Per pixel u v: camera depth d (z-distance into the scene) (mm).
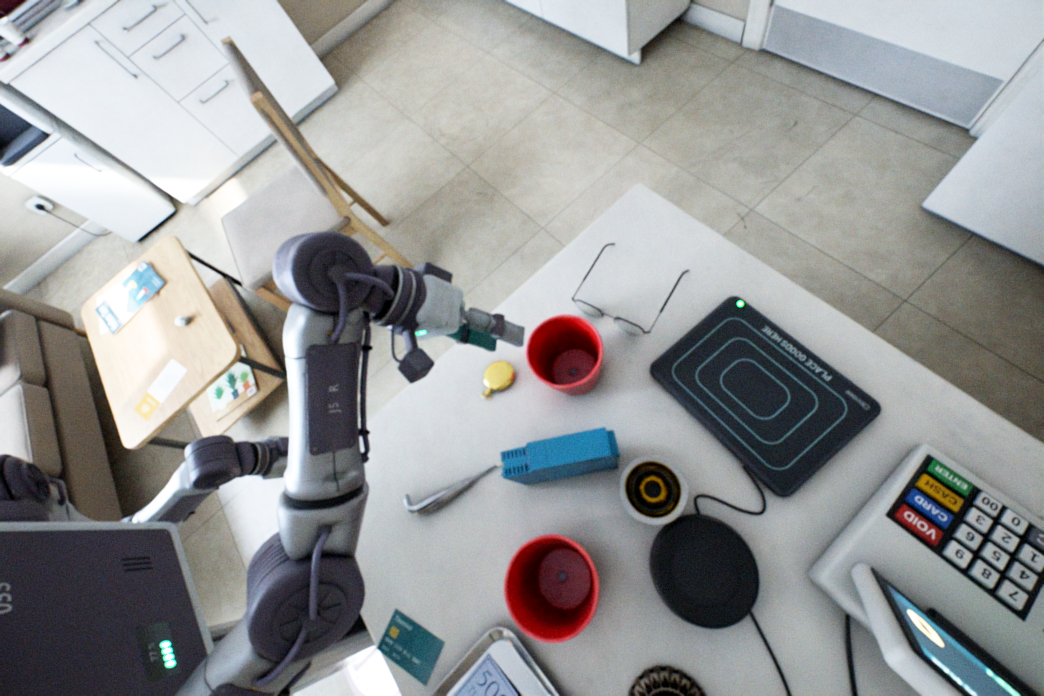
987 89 1465
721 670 487
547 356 652
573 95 2177
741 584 482
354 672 1168
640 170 1896
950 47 1464
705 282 667
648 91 2061
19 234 2546
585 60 2253
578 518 584
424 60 2610
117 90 2051
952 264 1431
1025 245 1291
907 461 499
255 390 1769
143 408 1520
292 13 2673
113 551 559
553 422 643
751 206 1695
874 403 534
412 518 641
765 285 642
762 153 1774
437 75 2521
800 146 1742
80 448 1774
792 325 610
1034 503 474
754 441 551
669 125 1951
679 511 499
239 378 1817
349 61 2814
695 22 2138
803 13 1741
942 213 1413
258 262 1567
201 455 704
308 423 379
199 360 1542
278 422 1867
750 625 495
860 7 1580
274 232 1602
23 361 1819
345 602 403
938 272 1432
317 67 2502
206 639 574
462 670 542
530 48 2403
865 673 456
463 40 2588
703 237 697
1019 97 1072
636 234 731
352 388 398
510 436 651
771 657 480
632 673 506
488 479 635
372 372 1844
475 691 533
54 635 451
